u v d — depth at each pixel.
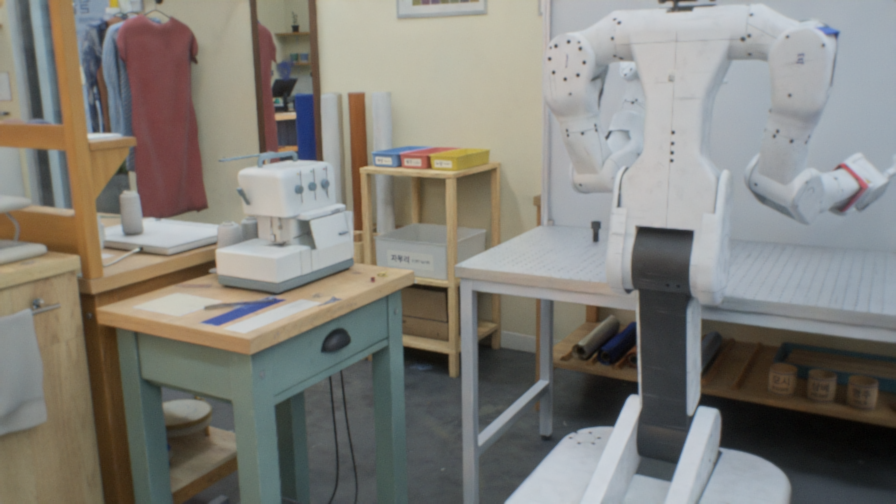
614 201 1.652
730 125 2.337
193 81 4.338
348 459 2.675
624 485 1.754
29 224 1.907
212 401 3.161
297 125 3.594
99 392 1.915
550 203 2.645
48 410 1.759
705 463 1.712
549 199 2.644
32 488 1.743
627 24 1.620
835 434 2.794
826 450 2.681
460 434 2.842
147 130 3.972
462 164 3.268
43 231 1.885
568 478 1.763
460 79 3.554
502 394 3.180
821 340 3.029
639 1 2.386
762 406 3.030
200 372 1.723
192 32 4.163
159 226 2.288
